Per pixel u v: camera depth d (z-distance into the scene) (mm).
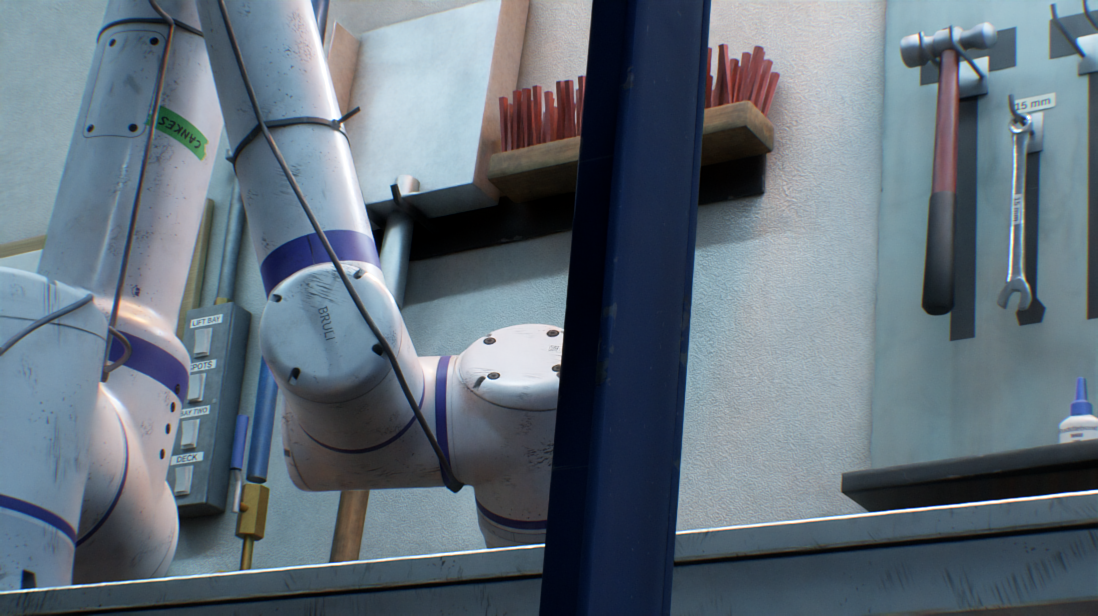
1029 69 2788
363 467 1989
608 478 553
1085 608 1257
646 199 584
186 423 3225
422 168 3203
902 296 2770
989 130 2788
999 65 2811
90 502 1922
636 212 579
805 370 2824
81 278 2068
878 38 2935
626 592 552
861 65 2934
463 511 3004
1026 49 2800
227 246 3338
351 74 3342
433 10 3330
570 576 581
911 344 2742
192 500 3184
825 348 2820
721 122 2906
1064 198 2706
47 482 1816
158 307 2088
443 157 3192
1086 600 1246
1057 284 2673
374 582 1447
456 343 3103
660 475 571
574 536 584
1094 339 2626
